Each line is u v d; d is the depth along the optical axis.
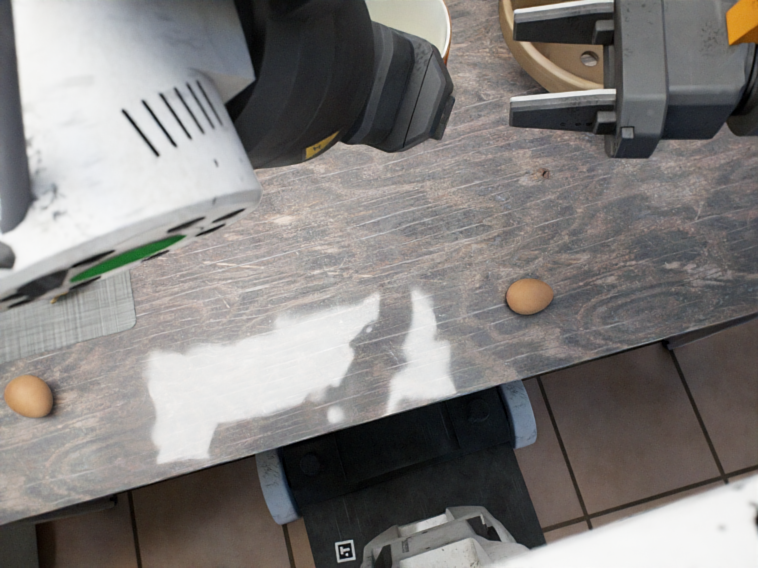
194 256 0.730
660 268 0.713
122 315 0.708
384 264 0.722
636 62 0.322
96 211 0.094
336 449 1.149
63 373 0.691
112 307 0.711
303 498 1.142
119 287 0.718
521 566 0.062
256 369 0.687
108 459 0.661
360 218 0.740
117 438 0.668
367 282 0.715
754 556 0.055
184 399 0.679
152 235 0.106
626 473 1.325
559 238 0.727
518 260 0.720
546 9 0.362
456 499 1.158
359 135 0.244
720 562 0.056
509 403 1.180
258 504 1.322
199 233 0.140
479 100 0.786
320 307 0.708
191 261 0.728
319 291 0.713
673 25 0.328
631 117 0.320
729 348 1.402
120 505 1.327
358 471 1.156
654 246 0.721
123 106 0.098
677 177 0.747
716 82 0.312
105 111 0.096
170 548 1.299
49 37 0.093
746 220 0.729
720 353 1.399
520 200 0.743
